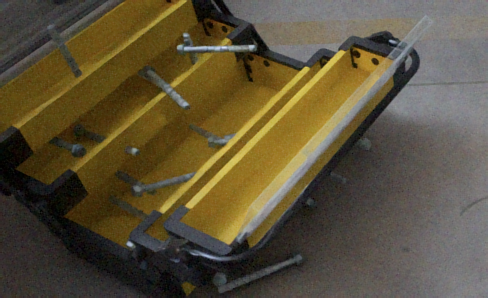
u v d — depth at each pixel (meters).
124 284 0.986
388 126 1.193
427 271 0.997
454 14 1.404
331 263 1.007
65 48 0.992
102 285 0.985
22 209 1.077
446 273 0.994
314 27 1.378
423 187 1.101
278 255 1.017
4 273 1.000
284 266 0.992
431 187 1.101
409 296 0.970
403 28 1.374
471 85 1.261
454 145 1.162
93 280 0.991
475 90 1.252
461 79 1.272
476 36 1.356
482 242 1.030
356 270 0.999
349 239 1.035
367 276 0.992
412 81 1.269
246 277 0.978
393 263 1.006
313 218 1.062
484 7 1.419
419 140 1.170
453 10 1.413
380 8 1.419
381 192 1.095
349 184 1.107
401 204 1.079
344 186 1.104
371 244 1.029
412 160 1.140
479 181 1.109
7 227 1.055
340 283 0.985
